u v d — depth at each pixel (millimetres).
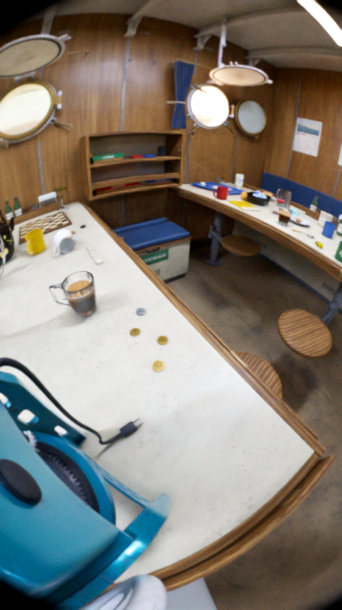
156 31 519
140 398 350
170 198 1747
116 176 1335
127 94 912
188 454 282
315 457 265
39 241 672
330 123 1176
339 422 954
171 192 1626
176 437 303
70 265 643
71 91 685
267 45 684
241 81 980
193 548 157
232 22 380
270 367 759
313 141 1447
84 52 440
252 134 1606
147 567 121
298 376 1220
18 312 468
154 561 133
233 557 127
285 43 560
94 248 715
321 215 1165
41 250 699
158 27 486
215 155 1681
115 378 374
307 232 1062
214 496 229
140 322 483
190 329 479
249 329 1504
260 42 661
